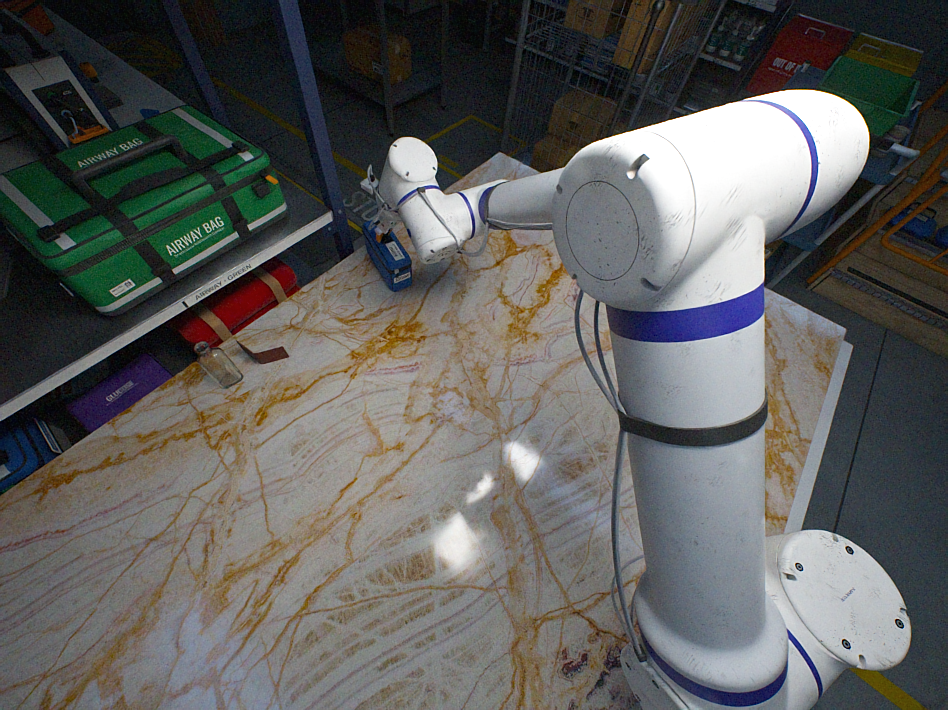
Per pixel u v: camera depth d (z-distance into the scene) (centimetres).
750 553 36.4
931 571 156.3
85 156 85.6
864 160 30.3
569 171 28.5
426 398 95.3
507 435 91.6
